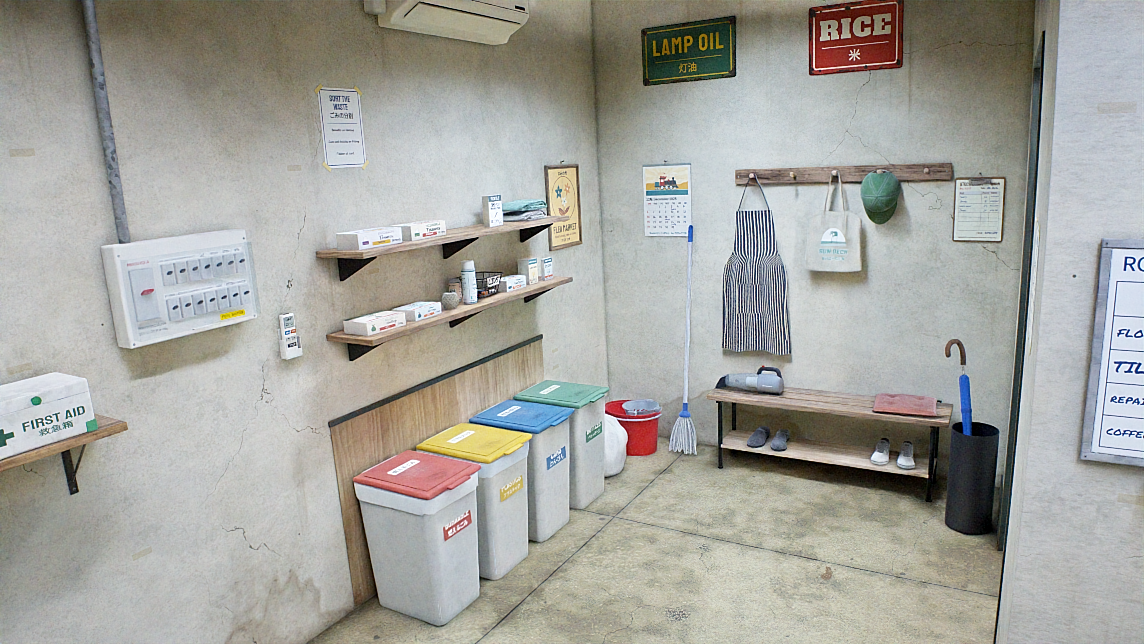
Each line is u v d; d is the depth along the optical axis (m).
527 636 2.810
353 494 2.990
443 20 3.078
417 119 3.177
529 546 3.483
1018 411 2.207
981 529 3.319
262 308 2.574
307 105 2.678
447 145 3.356
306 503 2.794
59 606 2.037
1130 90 1.310
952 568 3.076
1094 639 1.532
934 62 3.523
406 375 3.226
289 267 2.661
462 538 2.945
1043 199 1.630
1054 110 1.380
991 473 3.268
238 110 2.438
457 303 3.193
